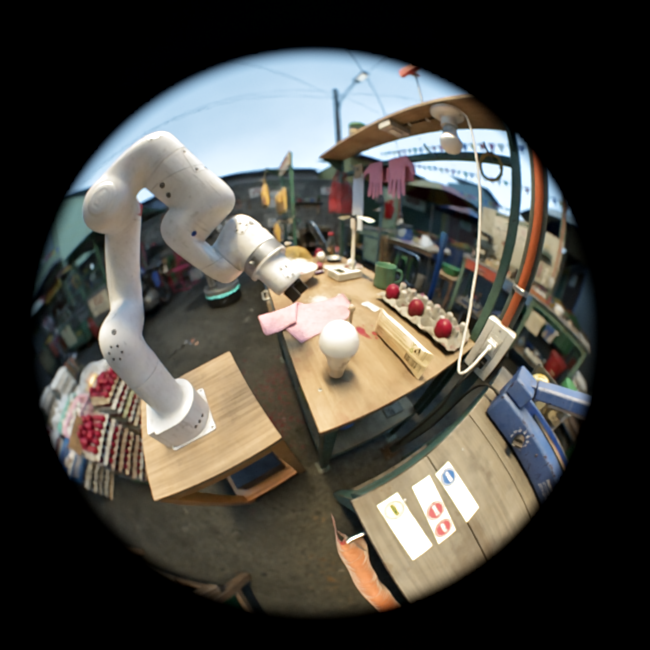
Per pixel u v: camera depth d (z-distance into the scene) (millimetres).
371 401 249
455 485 114
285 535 400
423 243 1962
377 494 137
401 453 713
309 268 646
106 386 440
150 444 216
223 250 218
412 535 78
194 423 251
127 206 76
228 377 397
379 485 160
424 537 70
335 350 222
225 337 1564
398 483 144
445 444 170
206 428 279
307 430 879
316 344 360
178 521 311
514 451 98
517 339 1014
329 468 696
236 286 2083
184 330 1694
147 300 1703
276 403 1023
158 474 169
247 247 222
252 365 1280
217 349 1428
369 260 3149
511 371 952
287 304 500
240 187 2871
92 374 479
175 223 140
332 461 729
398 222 2489
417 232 3935
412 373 285
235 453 250
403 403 633
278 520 466
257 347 1442
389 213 2297
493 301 257
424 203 4487
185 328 1727
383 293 481
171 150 67
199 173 117
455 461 143
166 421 212
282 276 244
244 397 353
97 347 1432
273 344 1468
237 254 228
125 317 144
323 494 586
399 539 79
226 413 318
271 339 1522
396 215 2241
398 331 302
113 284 149
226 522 408
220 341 1517
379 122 207
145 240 2504
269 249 230
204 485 203
